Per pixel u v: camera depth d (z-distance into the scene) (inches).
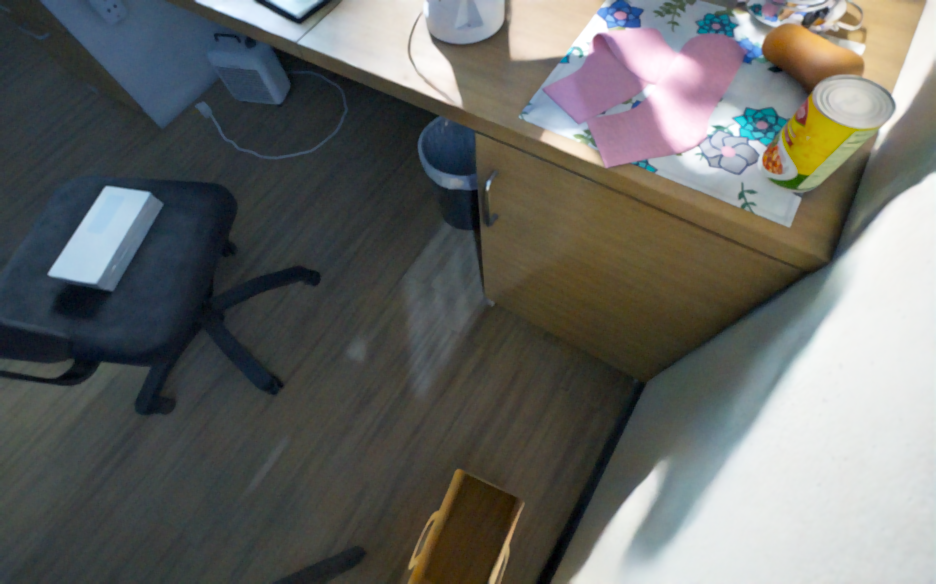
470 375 47.62
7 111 70.52
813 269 19.68
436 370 48.12
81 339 32.49
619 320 34.39
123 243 34.03
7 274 35.31
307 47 27.12
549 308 40.08
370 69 25.81
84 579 42.30
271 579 41.10
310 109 65.82
